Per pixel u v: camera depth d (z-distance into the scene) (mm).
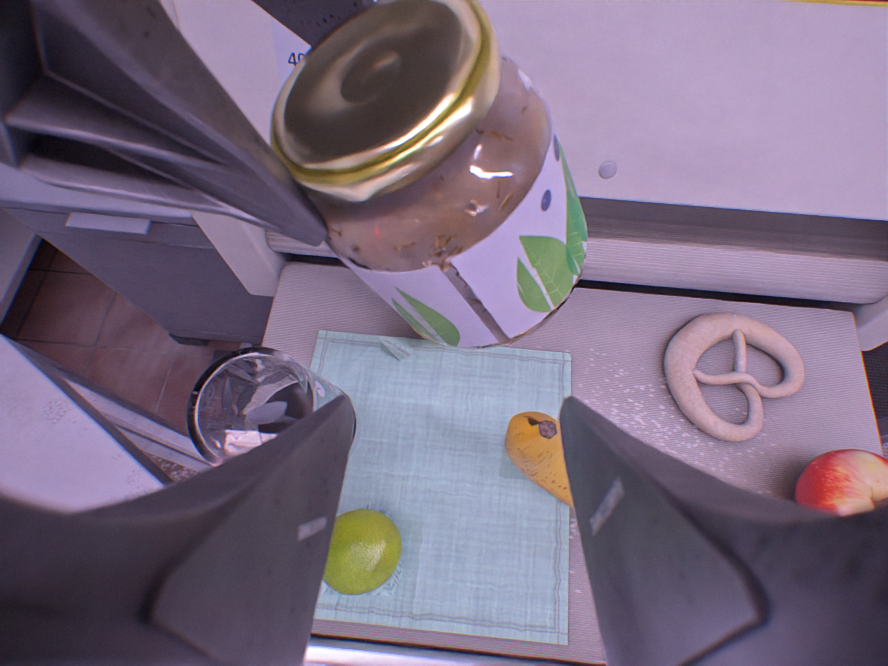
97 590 52
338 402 140
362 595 378
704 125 326
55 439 466
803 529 53
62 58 124
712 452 432
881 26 290
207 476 90
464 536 403
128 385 1353
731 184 347
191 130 137
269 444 106
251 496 84
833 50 298
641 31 299
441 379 450
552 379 452
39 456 460
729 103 318
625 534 101
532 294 191
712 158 338
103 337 1403
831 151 330
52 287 1456
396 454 426
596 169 347
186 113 120
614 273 459
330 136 150
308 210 161
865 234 445
